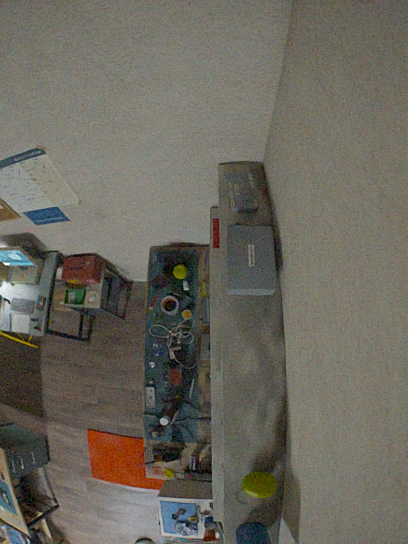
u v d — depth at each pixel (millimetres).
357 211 309
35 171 869
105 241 1595
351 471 245
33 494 1420
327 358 407
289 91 515
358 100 246
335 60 264
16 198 1021
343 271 362
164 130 779
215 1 329
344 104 285
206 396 1333
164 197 1174
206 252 1653
